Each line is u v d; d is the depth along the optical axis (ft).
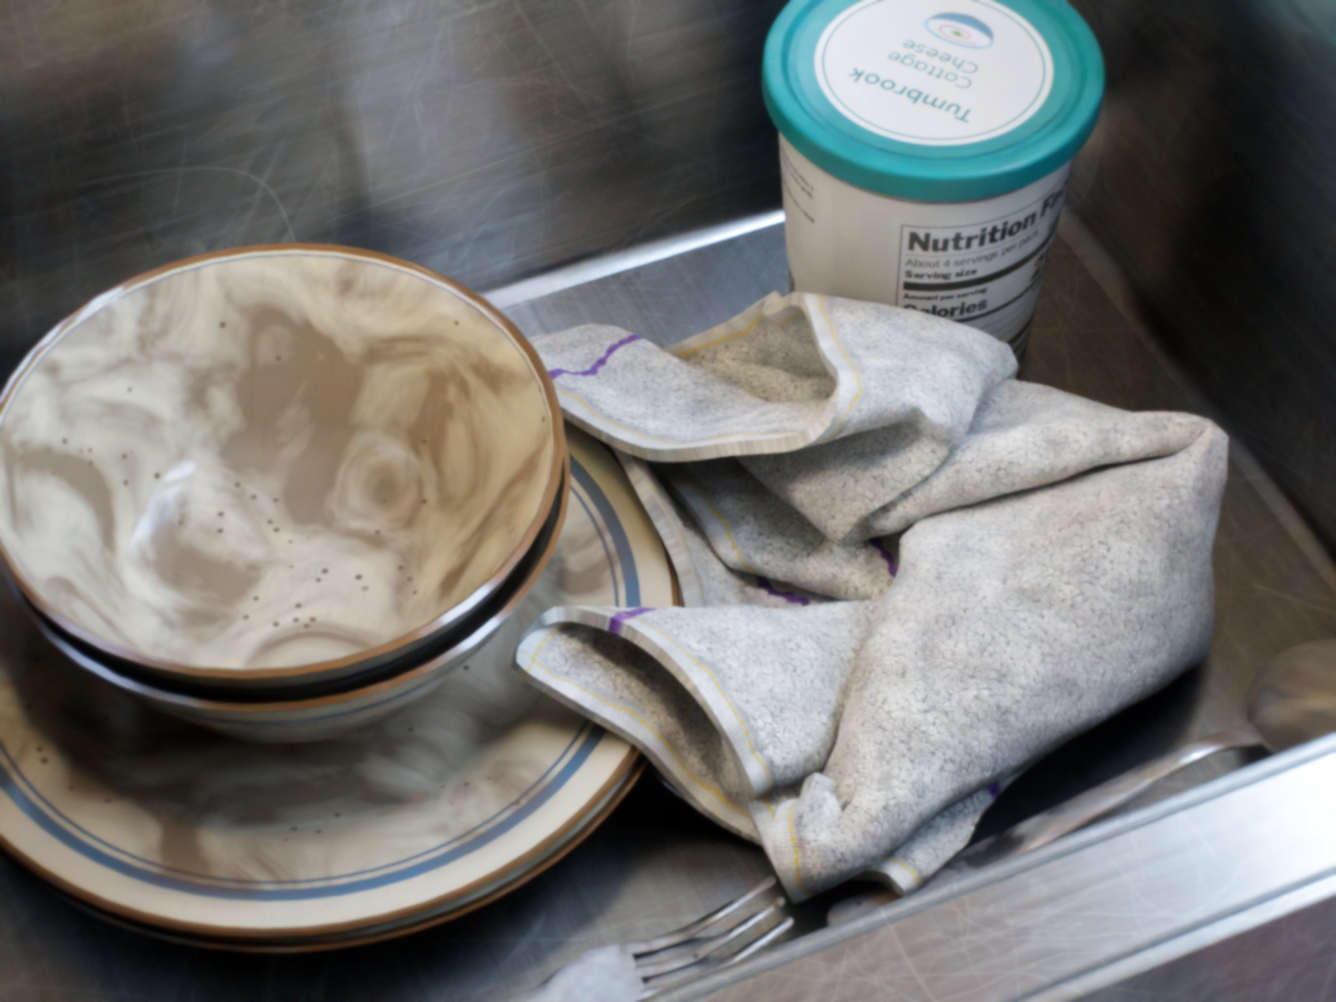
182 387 2.655
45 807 2.515
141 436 2.639
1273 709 2.666
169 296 2.627
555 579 2.699
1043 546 2.551
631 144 2.975
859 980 1.761
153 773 2.581
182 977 2.500
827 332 2.670
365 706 2.395
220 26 2.667
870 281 2.760
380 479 2.677
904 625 2.533
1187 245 2.897
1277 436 2.839
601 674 2.553
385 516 2.659
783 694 2.535
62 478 2.564
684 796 2.574
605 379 2.819
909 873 2.522
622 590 2.672
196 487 2.668
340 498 2.673
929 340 2.664
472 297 2.597
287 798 2.564
